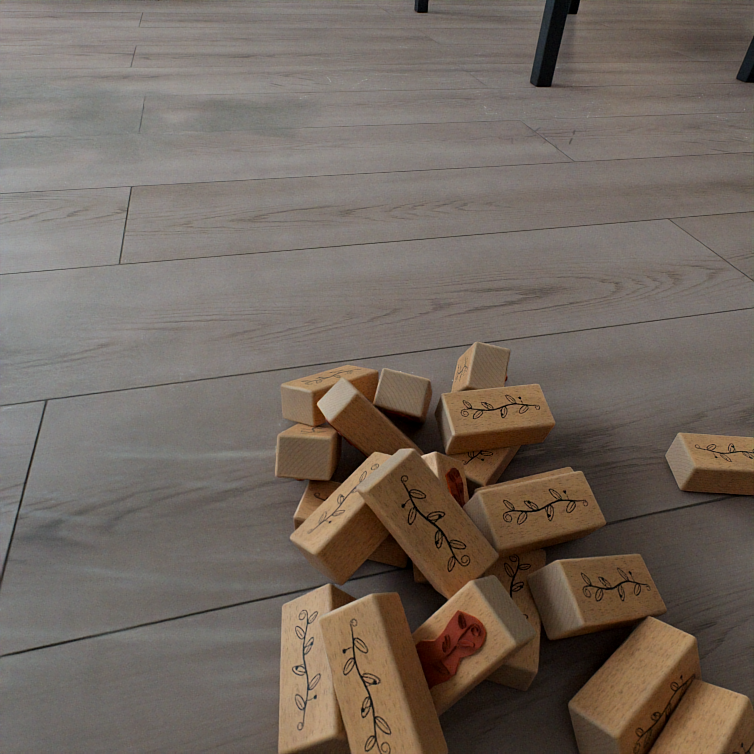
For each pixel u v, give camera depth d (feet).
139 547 1.116
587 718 0.828
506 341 1.681
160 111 3.089
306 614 0.930
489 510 0.980
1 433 1.319
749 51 4.162
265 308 1.748
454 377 1.471
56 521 1.151
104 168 2.481
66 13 4.914
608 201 2.481
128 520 1.161
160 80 3.532
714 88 4.062
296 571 1.094
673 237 2.250
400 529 0.880
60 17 4.779
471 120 3.238
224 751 0.866
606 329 1.752
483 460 1.206
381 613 0.821
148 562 1.093
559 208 2.402
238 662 0.964
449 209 2.342
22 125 2.827
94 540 1.123
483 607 0.820
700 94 3.918
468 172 2.653
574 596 0.902
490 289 1.894
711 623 1.057
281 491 1.234
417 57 4.328
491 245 2.126
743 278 2.032
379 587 1.078
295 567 1.101
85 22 4.681
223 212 2.221
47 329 1.617
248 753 0.865
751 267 2.096
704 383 1.580
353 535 0.945
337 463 1.217
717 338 1.746
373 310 1.768
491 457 1.214
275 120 3.071
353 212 2.277
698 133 3.264
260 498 1.218
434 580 0.885
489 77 3.983
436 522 0.894
